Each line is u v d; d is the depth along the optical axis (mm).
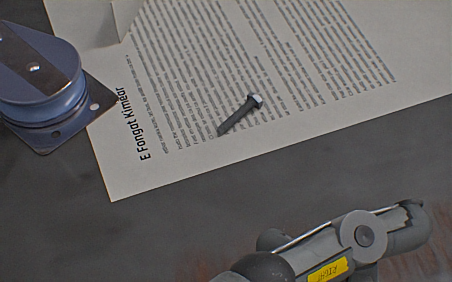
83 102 483
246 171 445
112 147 461
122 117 475
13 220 432
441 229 414
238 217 425
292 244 234
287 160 448
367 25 515
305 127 463
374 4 528
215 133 463
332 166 444
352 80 485
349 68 491
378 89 479
